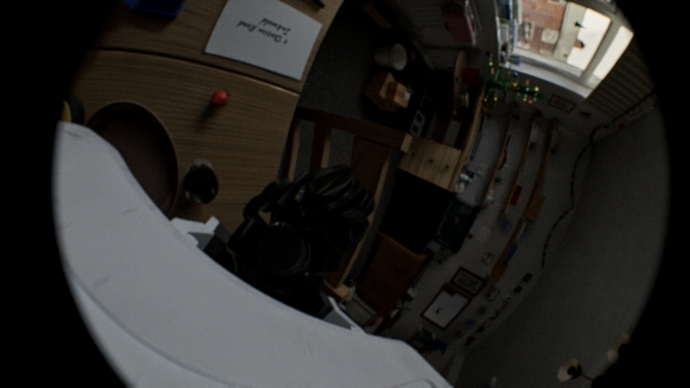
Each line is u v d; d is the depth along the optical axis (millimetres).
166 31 77
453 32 789
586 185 1015
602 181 710
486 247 1920
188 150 173
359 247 351
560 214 1302
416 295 2481
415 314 2450
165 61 98
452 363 1655
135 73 70
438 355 2061
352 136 1448
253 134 244
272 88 234
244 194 269
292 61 233
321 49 914
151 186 135
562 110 1023
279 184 103
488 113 1828
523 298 1463
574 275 740
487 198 1838
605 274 359
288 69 235
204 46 129
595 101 520
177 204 178
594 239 647
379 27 1116
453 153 1755
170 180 157
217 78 166
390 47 1086
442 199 1974
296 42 220
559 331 523
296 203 110
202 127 178
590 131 871
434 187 2050
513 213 1730
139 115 95
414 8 871
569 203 1223
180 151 163
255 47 181
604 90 365
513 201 1606
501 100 1748
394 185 2362
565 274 888
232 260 73
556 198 1354
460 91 1265
